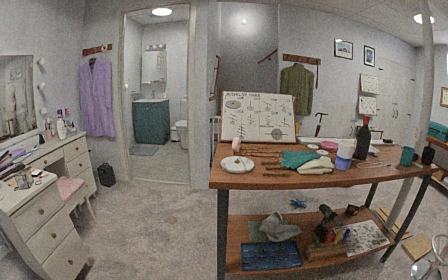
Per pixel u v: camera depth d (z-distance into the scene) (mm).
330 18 2212
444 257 414
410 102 2447
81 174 1447
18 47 800
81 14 1532
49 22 1087
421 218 1131
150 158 2851
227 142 1045
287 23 2296
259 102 1104
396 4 1183
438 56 1554
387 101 2493
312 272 978
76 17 1465
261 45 3316
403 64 2264
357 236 976
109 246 1120
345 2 1681
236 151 891
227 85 3557
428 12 549
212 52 2192
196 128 1919
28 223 464
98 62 1662
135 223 1445
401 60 2249
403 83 2366
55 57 1321
